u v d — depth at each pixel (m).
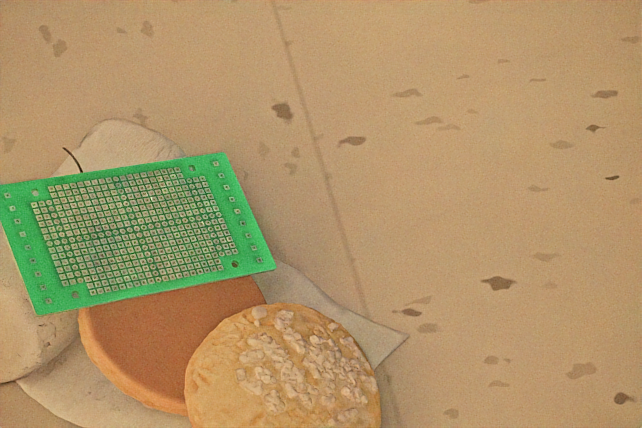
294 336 0.481
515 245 0.549
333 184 0.569
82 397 0.499
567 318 0.526
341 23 0.633
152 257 0.497
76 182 0.500
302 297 0.530
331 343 0.486
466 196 0.565
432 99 0.602
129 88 0.604
